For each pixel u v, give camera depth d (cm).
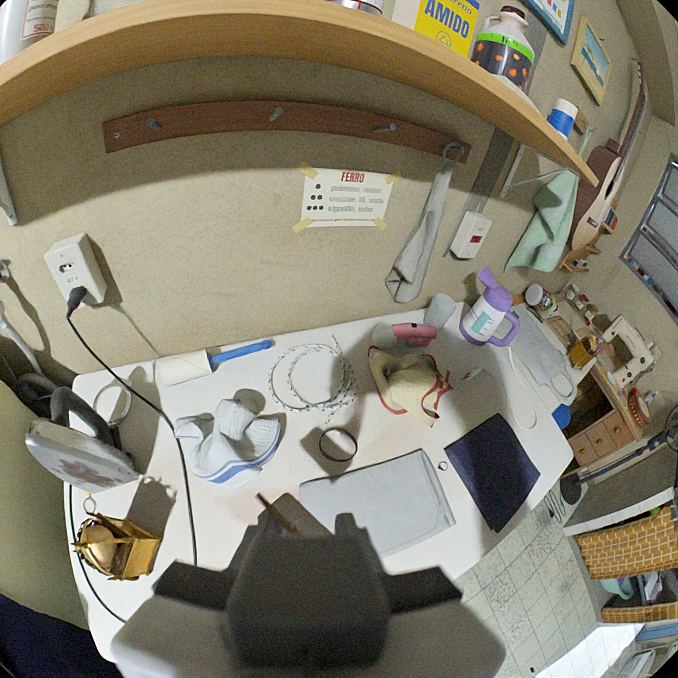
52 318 32.2
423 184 45.1
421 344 63.9
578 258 103.2
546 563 80.8
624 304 91.9
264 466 40.7
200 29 8.5
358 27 9.8
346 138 33.8
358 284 60.9
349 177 39.2
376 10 11.2
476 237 57.9
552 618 52.0
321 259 51.4
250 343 57.7
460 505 39.4
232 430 38.3
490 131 37.9
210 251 40.5
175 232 35.1
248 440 41.6
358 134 32.1
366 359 59.8
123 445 36.5
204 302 47.8
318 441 45.5
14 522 13.6
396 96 29.6
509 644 48.1
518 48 14.9
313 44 14.6
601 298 107.5
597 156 44.6
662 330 67.1
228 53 16.8
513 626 56.5
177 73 17.6
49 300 29.7
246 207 37.3
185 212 33.5
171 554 26.9
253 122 26.1
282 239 44.5
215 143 27.6
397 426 49.7
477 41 18.2
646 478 57.9
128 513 28.9
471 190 49.4
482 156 42.8
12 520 13.3
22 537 13.4
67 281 26.9
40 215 20.0
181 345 53.4
